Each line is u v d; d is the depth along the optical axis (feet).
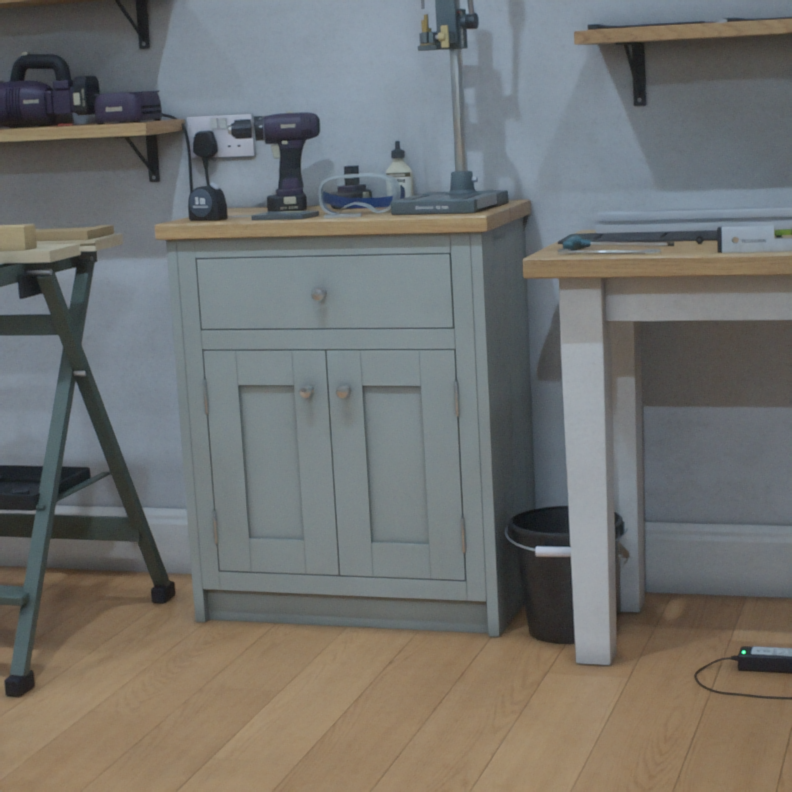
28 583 10.392
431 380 10.613
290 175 11.372
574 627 10.201
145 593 12.136
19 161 12.416
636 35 10.225
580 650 10.208
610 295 9.822
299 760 9.024
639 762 8.758
